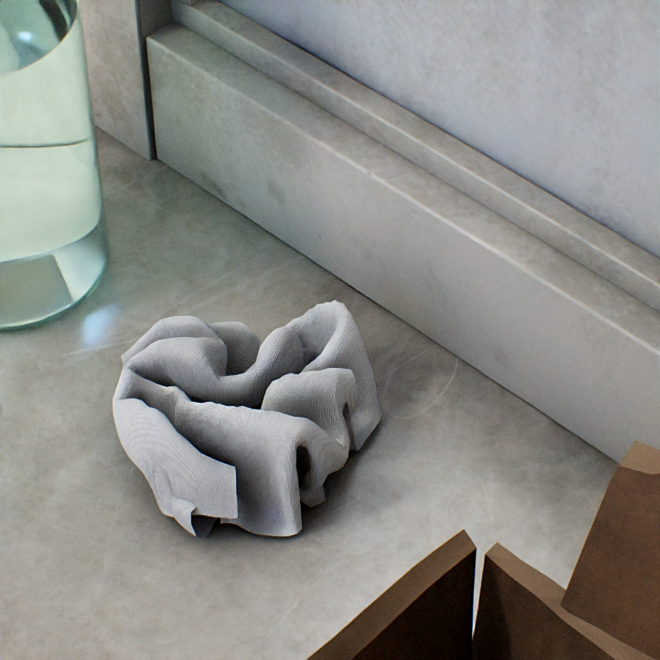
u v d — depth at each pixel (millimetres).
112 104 753
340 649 421
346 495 634
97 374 674
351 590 606
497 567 444
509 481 638
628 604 419
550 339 630
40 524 626
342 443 629
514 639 455
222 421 603
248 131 695
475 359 671
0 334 689
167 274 710
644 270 601
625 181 598
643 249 611
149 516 628
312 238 705
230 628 595
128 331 689
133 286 706
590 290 612
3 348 684
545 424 656
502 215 636
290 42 690
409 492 635
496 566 444
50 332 689
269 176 702
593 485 636
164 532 623
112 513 629
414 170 654
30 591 606
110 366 677
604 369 618
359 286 700
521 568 442
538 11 583
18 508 630
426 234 649
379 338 686
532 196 627
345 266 699
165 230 728
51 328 691
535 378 650
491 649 466
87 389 669
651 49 555
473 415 659
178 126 730
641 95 570
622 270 606
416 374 673
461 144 646
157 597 604
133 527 625
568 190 622
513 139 628
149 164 756
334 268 705
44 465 644
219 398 628
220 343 631
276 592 606
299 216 703
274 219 717
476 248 632
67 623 597
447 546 437
